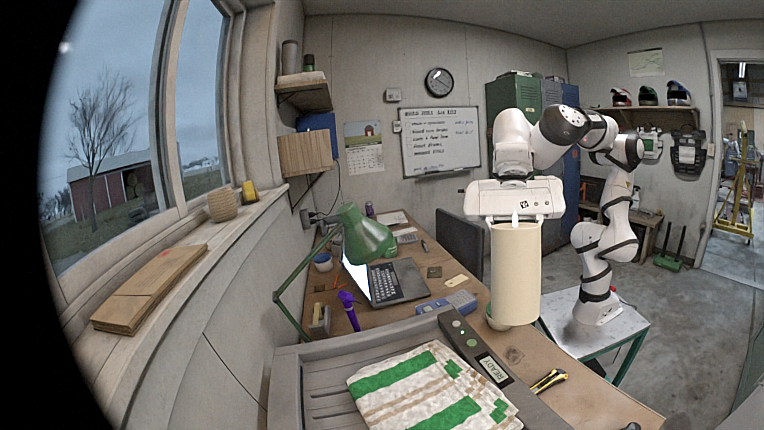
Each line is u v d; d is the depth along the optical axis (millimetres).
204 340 159
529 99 1946
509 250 364
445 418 217
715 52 1161
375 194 1892
